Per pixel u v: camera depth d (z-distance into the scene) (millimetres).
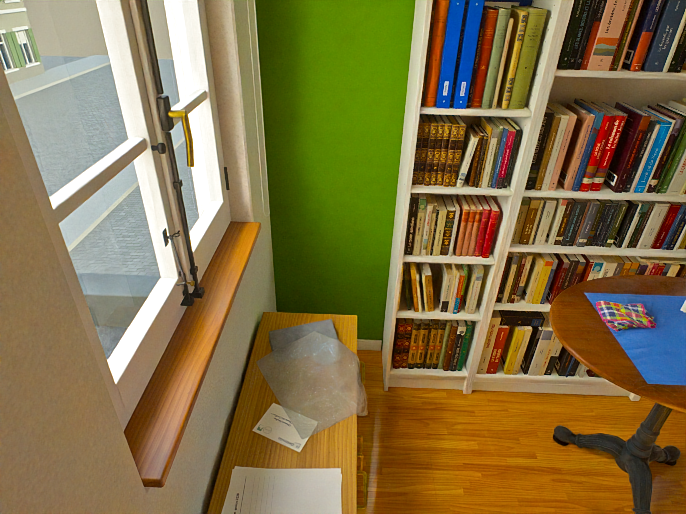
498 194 1614
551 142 1526
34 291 508
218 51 1348
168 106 946
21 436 496
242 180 1570
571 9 1295
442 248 1780
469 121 1740
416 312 1946
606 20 1321
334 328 1677
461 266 1891
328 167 1870
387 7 1551
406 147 1642
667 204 1643
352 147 1821
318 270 2150
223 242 1523
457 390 2187
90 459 635
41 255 518
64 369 568
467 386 2142
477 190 1612
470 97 1459
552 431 2002
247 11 1452
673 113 1536
